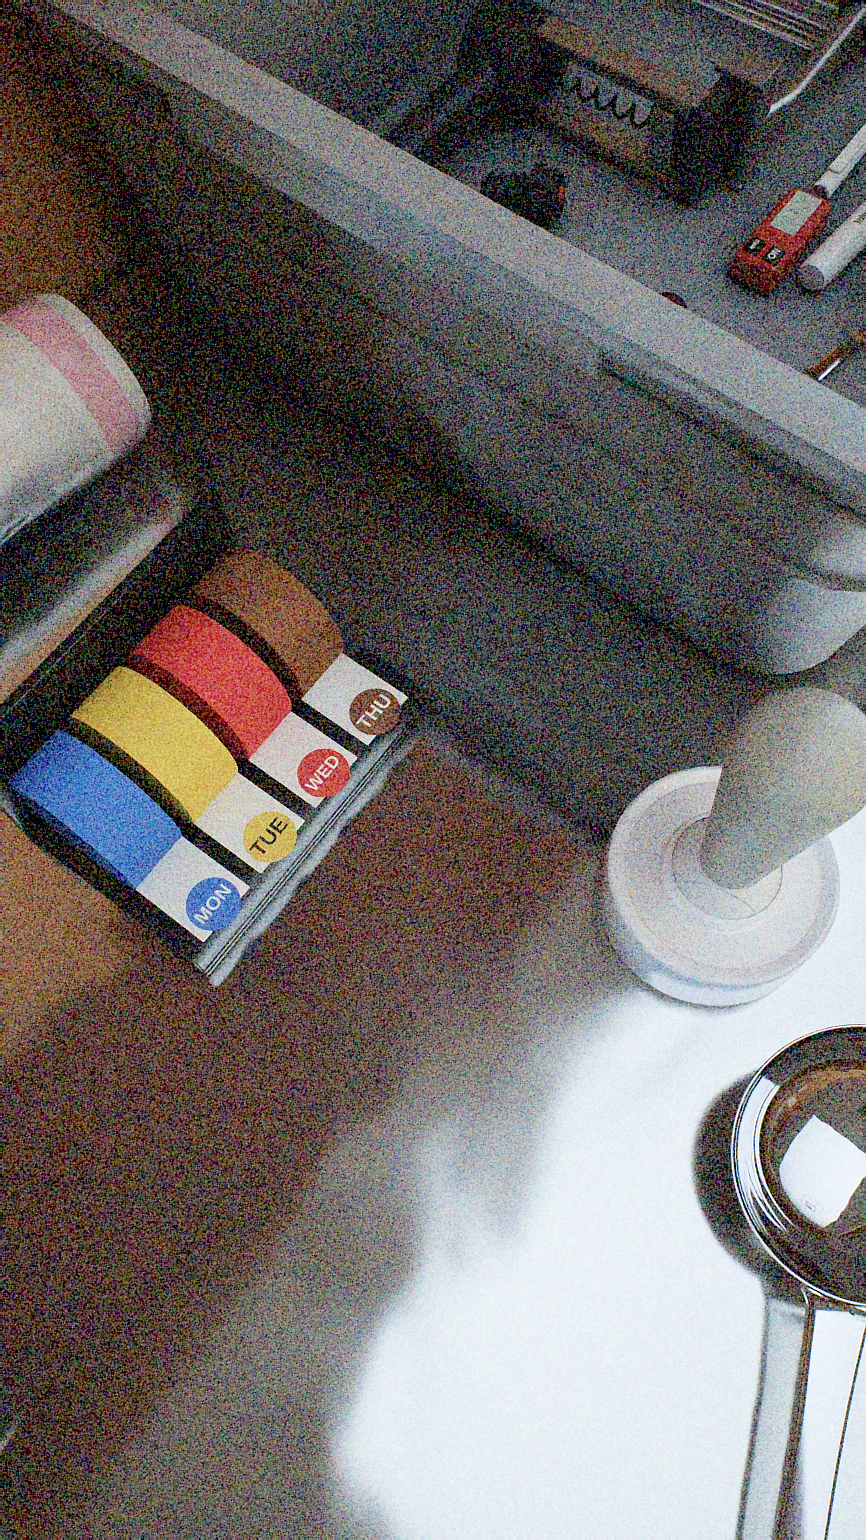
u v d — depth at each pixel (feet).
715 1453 1.134
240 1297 1.196
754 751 0.948
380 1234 1.217
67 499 1.528
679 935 1.248
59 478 1.475
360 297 1.295
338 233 1.212
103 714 1.245
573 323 0.976
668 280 1.711
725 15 1.934
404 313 1.259
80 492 1.598
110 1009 1.316
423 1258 1.207
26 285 1.653
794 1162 1.231
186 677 1.259
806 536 1.097
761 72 1.613
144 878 1.291
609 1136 1.251
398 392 1.433
